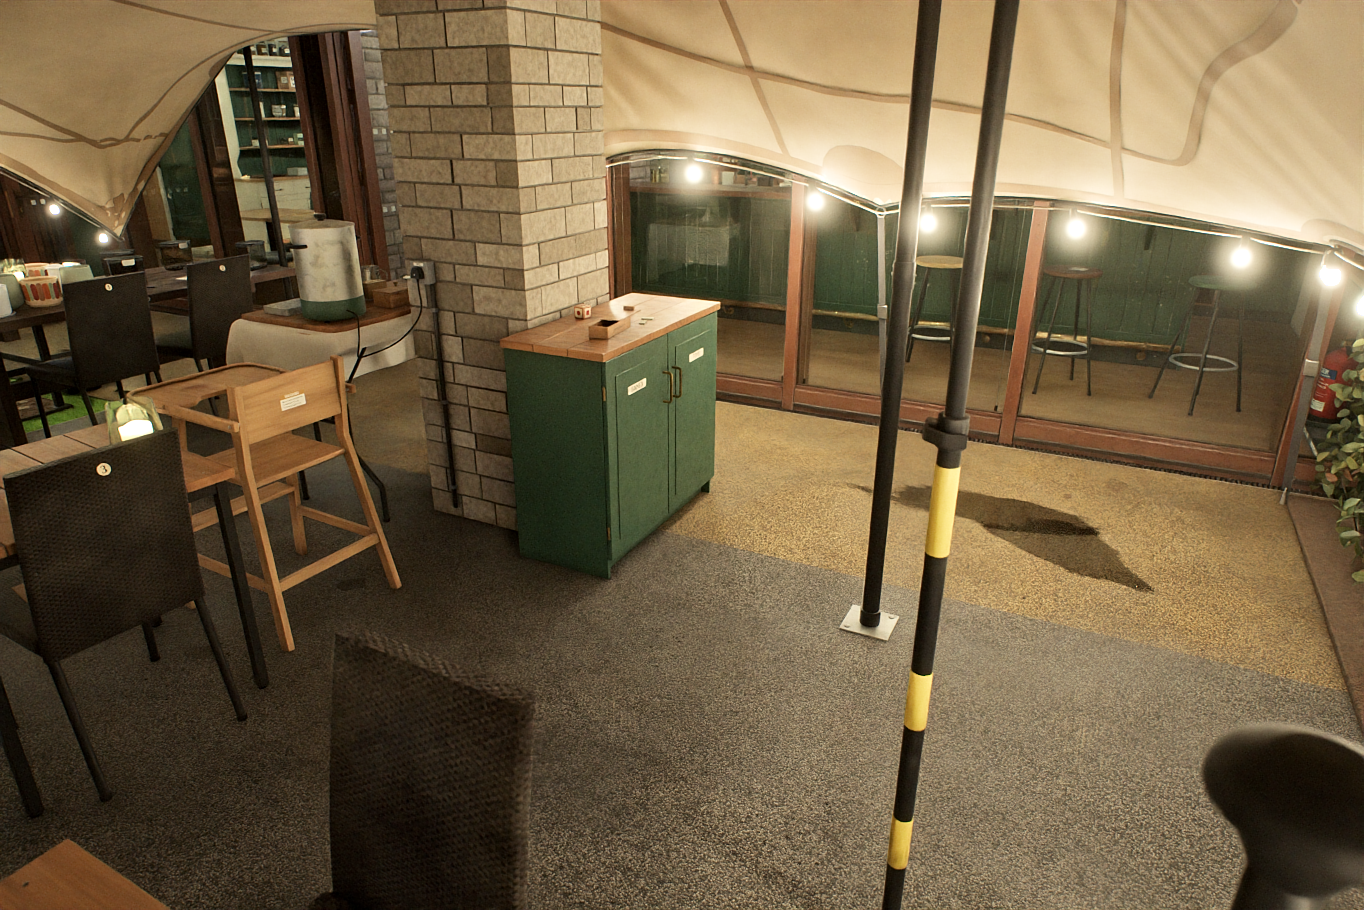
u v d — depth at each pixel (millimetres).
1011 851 2106
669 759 2402
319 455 2984
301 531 3439
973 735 2495
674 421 3550
